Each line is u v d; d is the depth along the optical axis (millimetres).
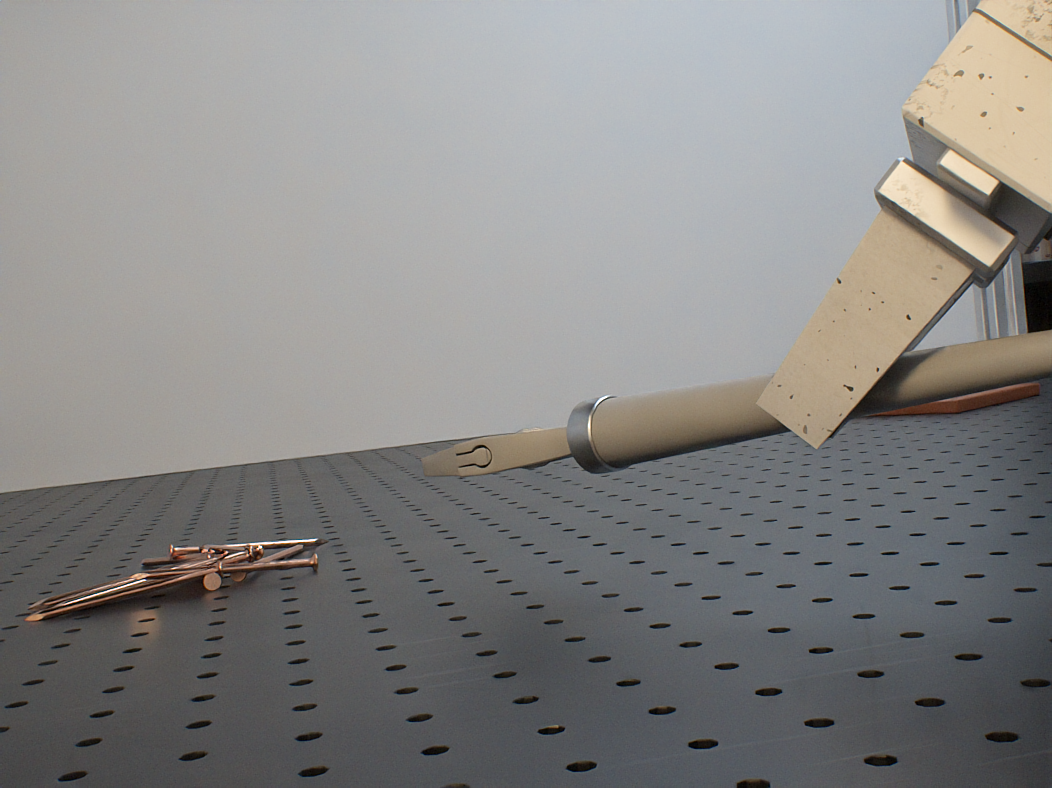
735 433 357
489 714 278
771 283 1351
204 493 938
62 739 294
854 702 260
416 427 1262
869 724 245
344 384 1245
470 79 1275
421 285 1263
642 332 1317
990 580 363
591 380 1304
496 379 1281
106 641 407
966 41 271
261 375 1226
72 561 619
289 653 361
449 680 312
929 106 274
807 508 543
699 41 1333
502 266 1282
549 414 1294
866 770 220
